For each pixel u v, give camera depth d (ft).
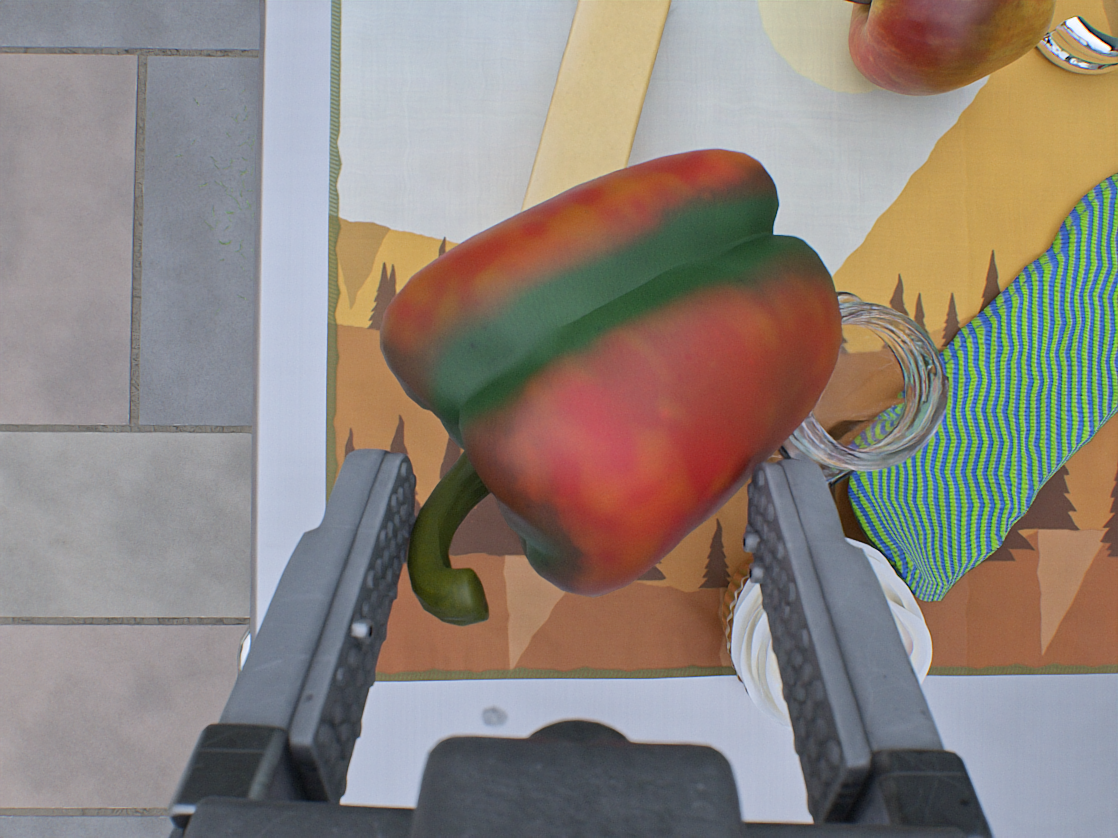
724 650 0.937
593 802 0.188
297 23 0.925
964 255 0.955
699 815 0.185
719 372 0.412
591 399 0.397
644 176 0.455
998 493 0.927
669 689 0.935
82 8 3.799
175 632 3.768
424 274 0.453
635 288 0.432
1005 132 0.967
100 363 3.772
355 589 0.353
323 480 0.917
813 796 0.319
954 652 0.951
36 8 3.786
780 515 0.394
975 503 0.926
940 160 0.962
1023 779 0.957
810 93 0.955
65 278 3.770
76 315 3.770
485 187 0.931
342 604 0.346
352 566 0.365
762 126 0.951
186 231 3.807
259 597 0.911
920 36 0.801
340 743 0.328
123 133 3.797
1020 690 0.958
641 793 0.190
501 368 0.426
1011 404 0.933
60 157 3.779
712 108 0.948
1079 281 0.939
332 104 0.923
